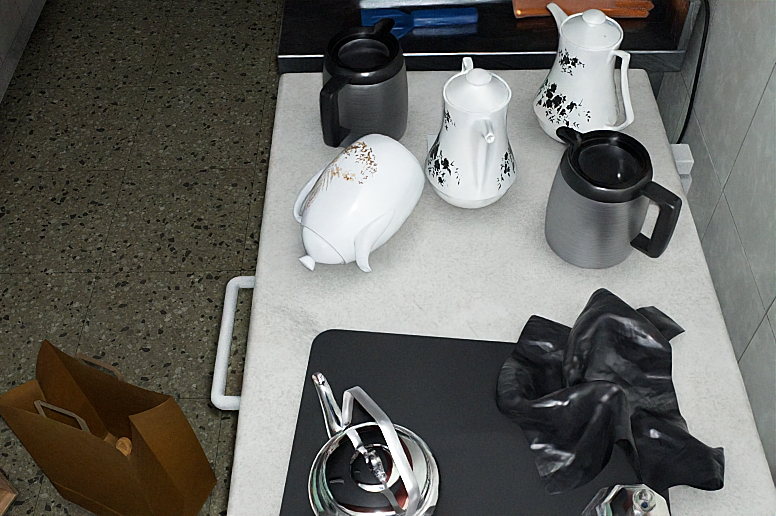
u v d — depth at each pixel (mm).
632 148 1138
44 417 1551
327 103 1226
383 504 866
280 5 3103
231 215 2441
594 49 1211
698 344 1111
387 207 1133
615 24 1251
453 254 1214
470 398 1060
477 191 1216
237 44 2957
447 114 1163
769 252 1208
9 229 2420
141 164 2581
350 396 901
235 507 978
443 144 1205
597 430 983
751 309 1274
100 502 1776
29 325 2204
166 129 2681
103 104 2764
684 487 984
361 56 1355
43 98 2789
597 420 989
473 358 1098
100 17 3076
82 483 1729
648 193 1083
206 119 2708
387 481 877
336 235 1126
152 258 2343
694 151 1510
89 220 2437
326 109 1235
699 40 1474
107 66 2891
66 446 1610
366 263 1100
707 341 1113
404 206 1153
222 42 2966
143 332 2185
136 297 2258
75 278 2302
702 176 1472
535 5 1547
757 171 1245
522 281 1181
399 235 1238
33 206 2476
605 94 1282
